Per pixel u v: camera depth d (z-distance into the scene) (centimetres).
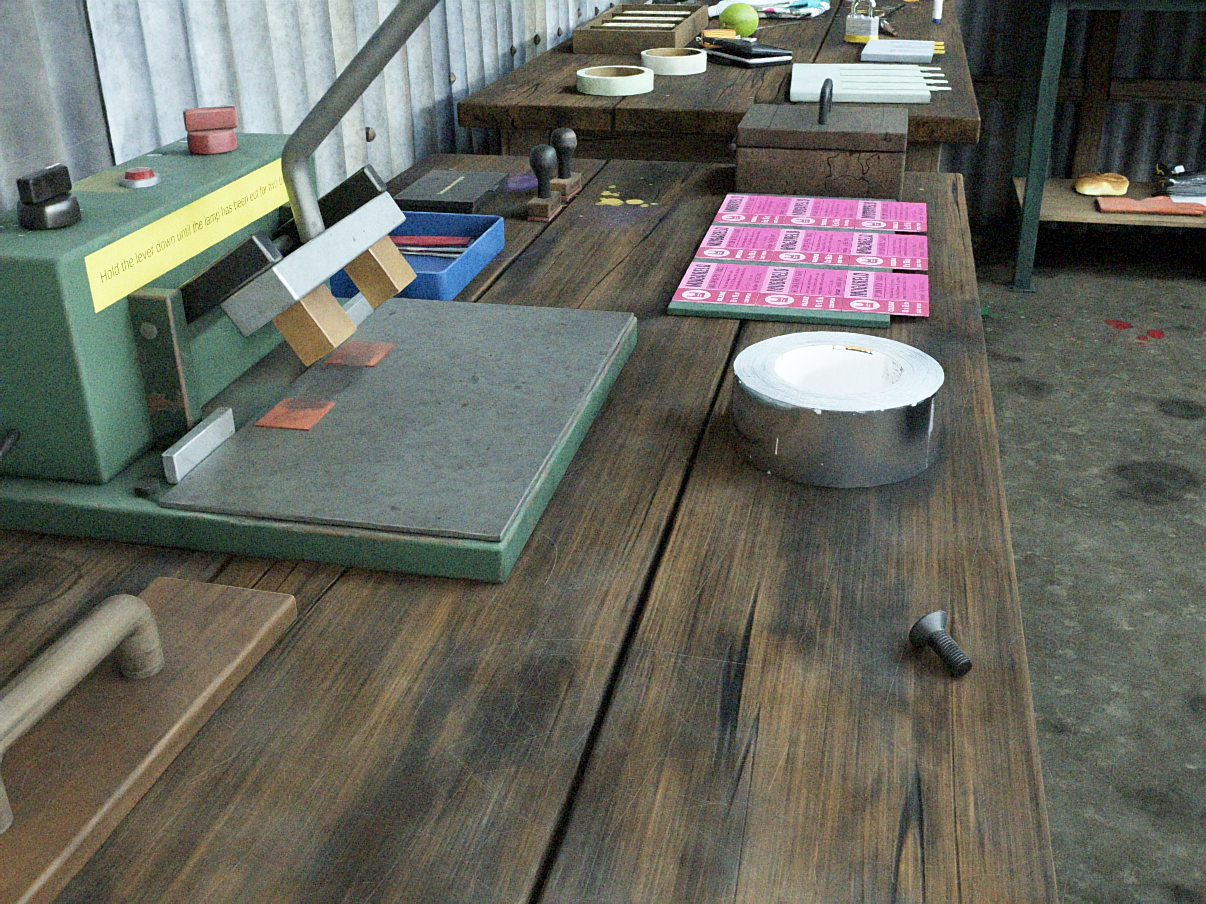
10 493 67.3
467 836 46.7
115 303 67.2
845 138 125.1
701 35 208.5
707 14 217.2
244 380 81.1
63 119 97.9
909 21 221.4
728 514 68.7
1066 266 371.0
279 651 57.6
